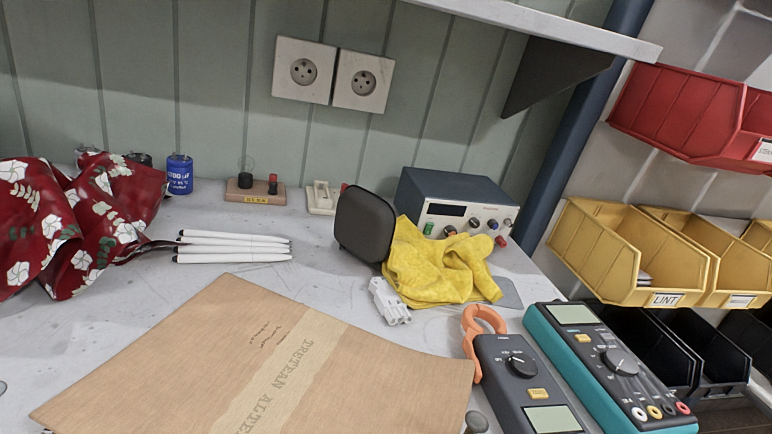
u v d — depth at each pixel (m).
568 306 0.491
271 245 0.519
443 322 0.477
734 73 0.681
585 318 0.477
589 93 0.618
